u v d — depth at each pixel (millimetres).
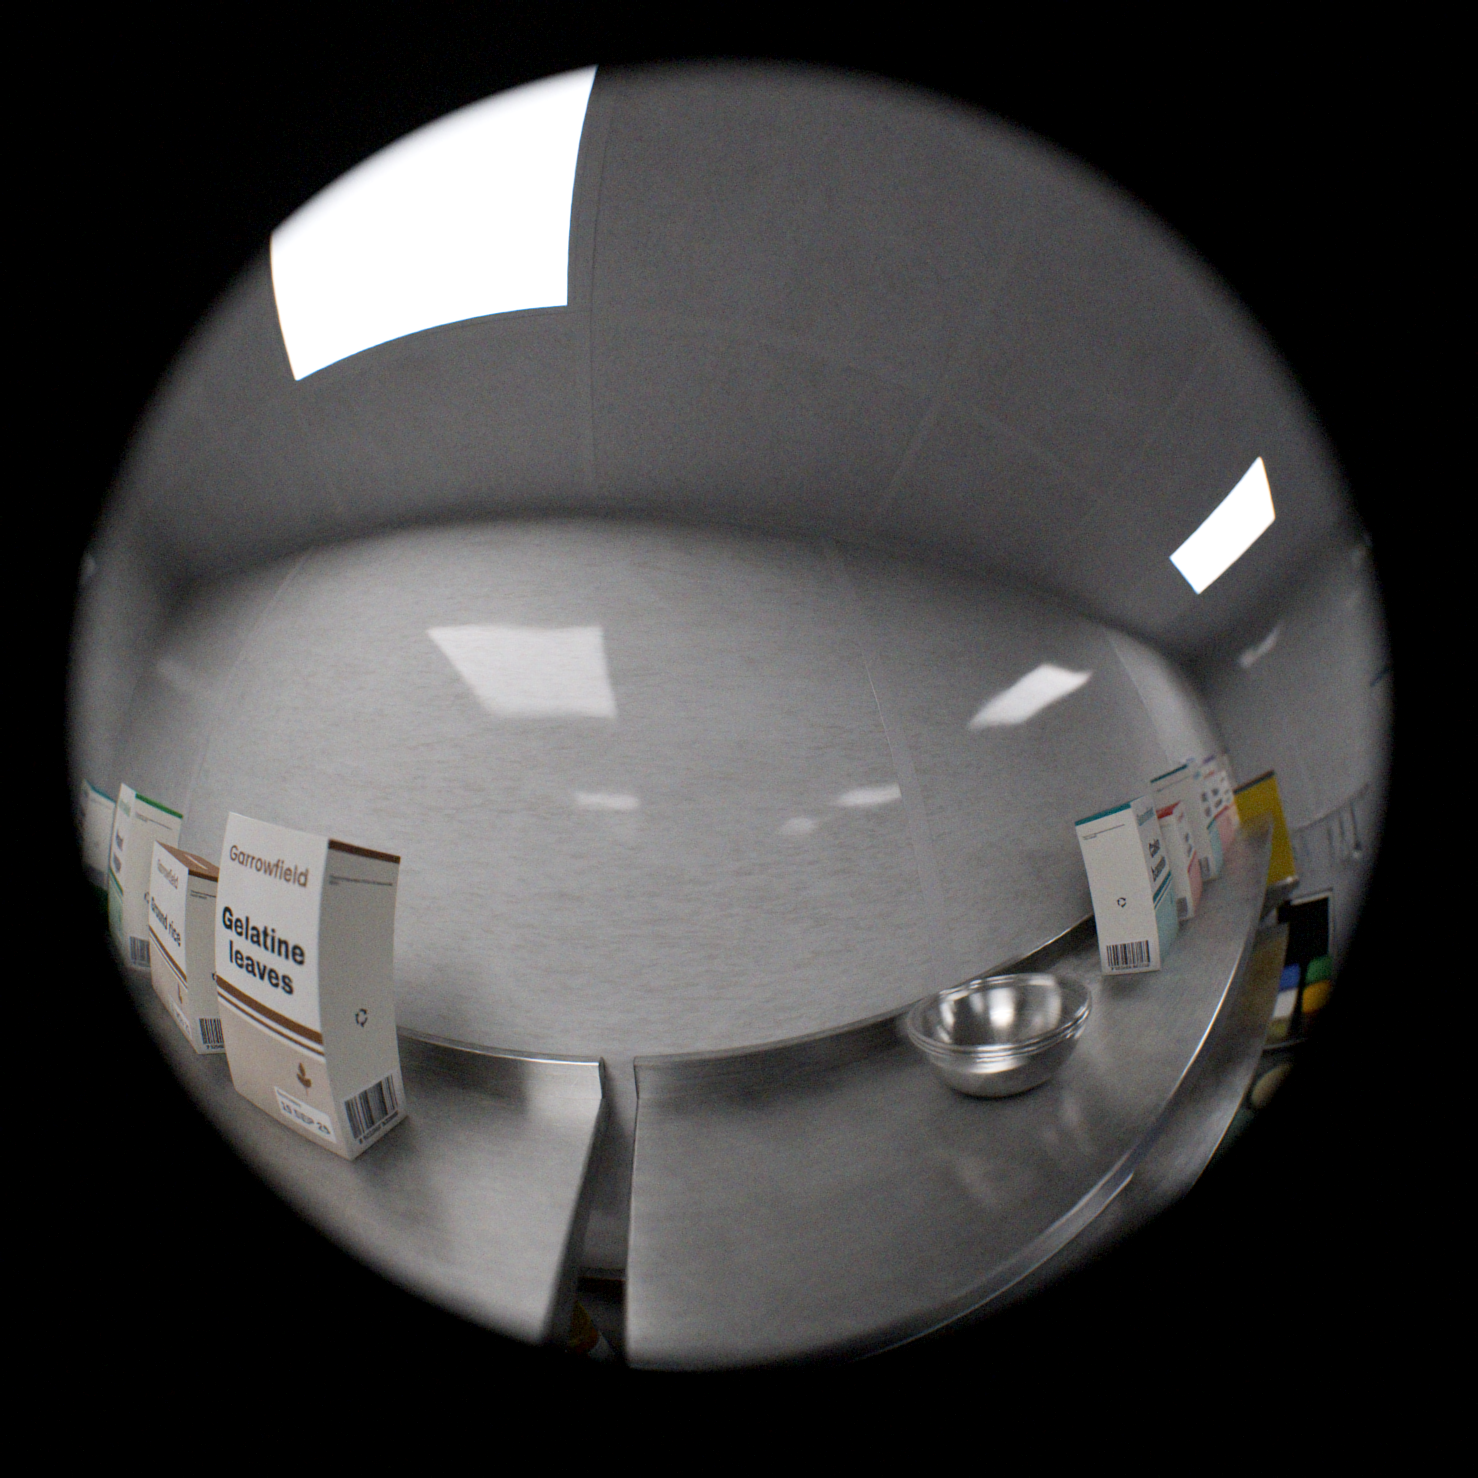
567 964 284
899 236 197
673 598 529
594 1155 137
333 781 298
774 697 475
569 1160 120
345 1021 102
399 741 346
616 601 507
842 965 327
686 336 359
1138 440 369
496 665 421
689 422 489
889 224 182
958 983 327
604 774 384
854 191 143
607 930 309
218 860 178
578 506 605
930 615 640
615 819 363
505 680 414
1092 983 230
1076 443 438
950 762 479
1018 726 549
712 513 658
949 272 230
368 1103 80
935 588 695
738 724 445
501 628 449
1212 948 127
